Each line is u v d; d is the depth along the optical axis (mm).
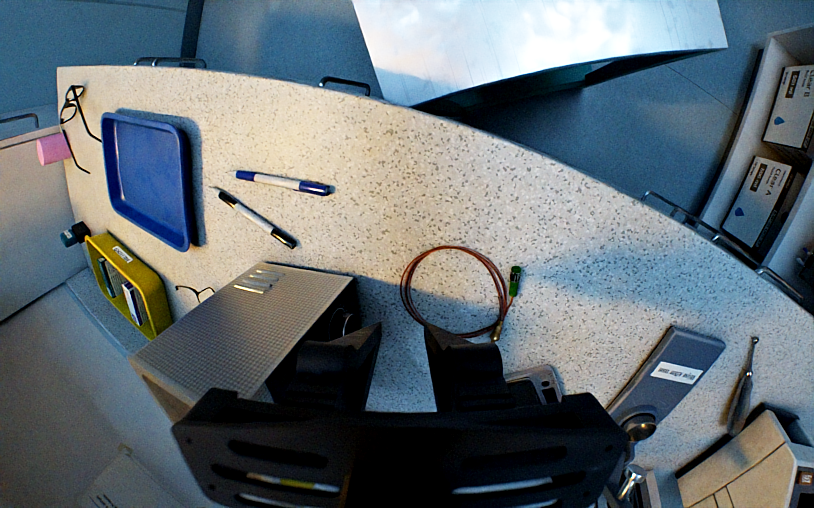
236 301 263
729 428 234
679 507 364
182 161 295
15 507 148
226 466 74
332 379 106
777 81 469
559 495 76
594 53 270
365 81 1057
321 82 422
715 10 184
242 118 274
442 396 138
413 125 235
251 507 78
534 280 261
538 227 241
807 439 162
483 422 85
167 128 278
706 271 204
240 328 227
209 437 71
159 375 166
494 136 226
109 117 305
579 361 283
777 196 500
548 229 239
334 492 77
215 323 231
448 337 149
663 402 259
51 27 453
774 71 461
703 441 280
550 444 70
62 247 531
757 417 220
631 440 272
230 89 263
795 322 176
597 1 240
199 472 75
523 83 793
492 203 244
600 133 900
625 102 824
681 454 301
